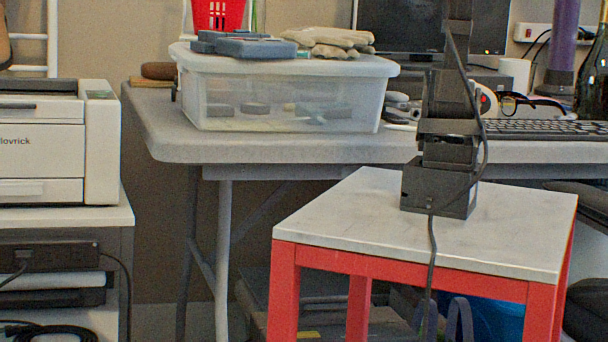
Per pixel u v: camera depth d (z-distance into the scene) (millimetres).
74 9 2201
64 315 1818
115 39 2242
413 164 1301
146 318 2406
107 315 1831
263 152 1578
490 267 1098
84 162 1583
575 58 2594
